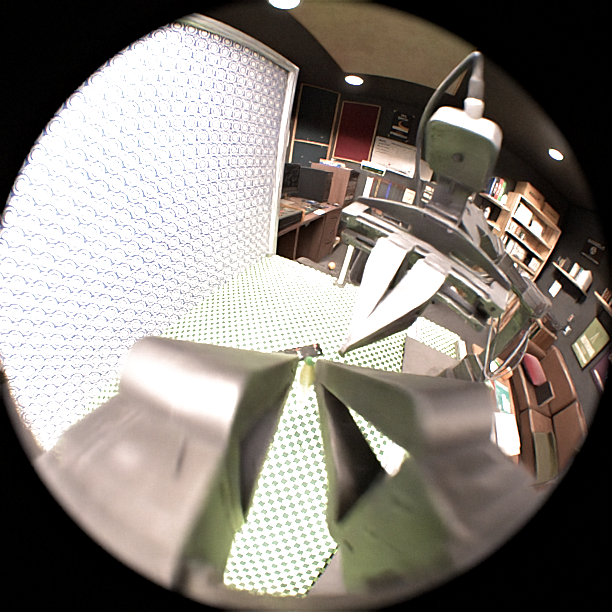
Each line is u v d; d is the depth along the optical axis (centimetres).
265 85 38.4
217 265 72.2
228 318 67.7
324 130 206.5
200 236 57.6
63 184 12.2
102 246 28.0
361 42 36.8
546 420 53.5
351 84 128.3
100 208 23.5
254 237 86.3
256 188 70.3
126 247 34.7
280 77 39.4
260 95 40.6
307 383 7.8
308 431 43.3
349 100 165.6
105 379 37.0
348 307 81.7
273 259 102.6
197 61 16.5
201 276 66.5
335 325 72.8
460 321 208.8
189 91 22.9
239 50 20.4
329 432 5.3
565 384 50.2
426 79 53.8
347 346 10.3
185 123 29.5
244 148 52.5
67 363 23.7
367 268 11.0
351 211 14.7
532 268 134.9
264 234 92.5
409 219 12.6
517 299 162.3
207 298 73.6
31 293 12.3
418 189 15.3
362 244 16.2
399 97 125.8
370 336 10.4
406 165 194.8
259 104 43.4
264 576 12.3
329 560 16.9
